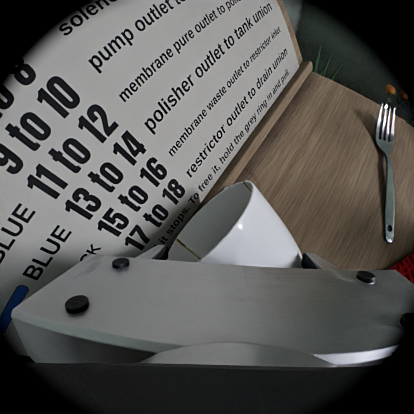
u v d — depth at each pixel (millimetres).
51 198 121
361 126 235
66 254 137
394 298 52
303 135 238
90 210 140
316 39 793
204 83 168
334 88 256
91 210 140
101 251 153
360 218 203
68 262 139
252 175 229
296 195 217
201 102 172
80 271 68
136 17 118
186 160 180
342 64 817
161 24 130
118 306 52
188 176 186
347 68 817
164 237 189
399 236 193
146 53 131
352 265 191
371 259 190
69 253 138
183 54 148
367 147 226
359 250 194
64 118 113
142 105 141
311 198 215
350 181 216
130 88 132
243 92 199
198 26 148
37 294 54
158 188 170
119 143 139
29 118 102
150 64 135
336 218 206
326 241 200
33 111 102
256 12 178
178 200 187
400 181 210
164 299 56
